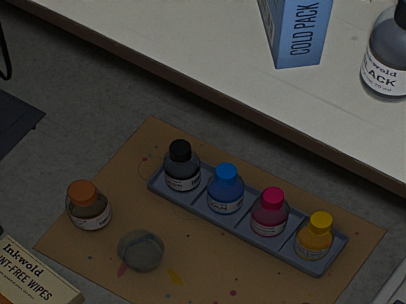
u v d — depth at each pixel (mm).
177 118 1232
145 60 657
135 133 1220
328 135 622
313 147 631
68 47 1286
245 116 648
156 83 1257
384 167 610
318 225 1027
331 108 631
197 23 664
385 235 1152
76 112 1239
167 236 1153
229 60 650
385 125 624
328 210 1166
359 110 630
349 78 642
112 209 1171
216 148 1208
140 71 1266
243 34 660
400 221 1160
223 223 1137
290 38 604
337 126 625
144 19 667
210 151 1206
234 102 637
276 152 1207
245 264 1135
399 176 607
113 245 1149
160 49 655
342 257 1137
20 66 1274
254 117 641
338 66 646
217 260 1138
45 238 1154
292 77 643
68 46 1287
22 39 1294
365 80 619
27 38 1295
